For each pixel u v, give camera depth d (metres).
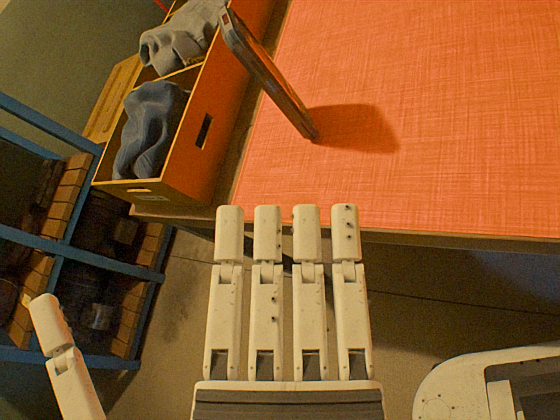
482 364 0.599
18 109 1.156
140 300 1.642
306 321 0.150
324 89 0.497
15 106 1.146
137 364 1.623
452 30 0.410
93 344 1.932
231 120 0.580
